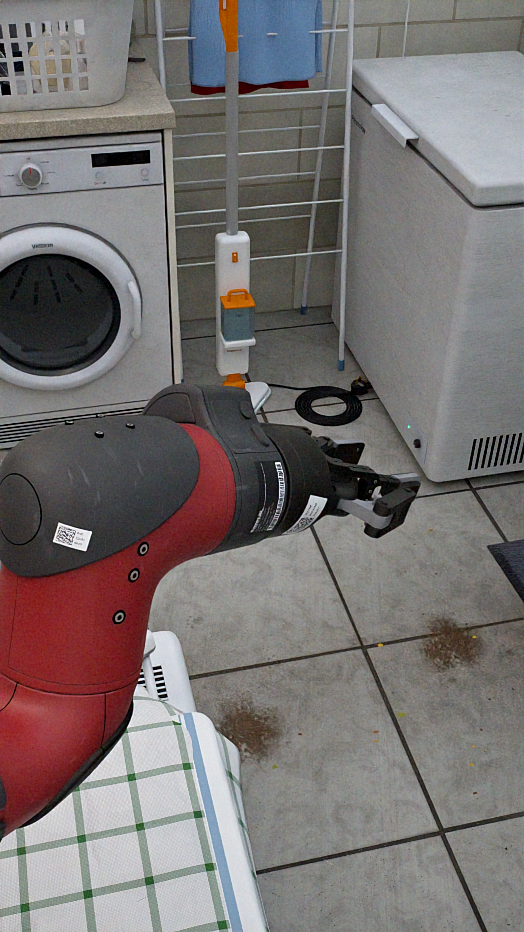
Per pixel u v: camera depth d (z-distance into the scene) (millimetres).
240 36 2484
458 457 2504
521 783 1891
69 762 520
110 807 853
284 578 2318
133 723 921
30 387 2521
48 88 2217
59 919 775
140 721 924
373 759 1927
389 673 2099
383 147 2541
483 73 2632
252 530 603
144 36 2684
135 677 554
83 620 516
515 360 2352
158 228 2386
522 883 1731
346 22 2790
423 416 2521
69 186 2266
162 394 614
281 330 3223
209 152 2927
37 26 2066
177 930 769
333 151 3017
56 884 798
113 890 794
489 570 2351
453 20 2859
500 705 2036
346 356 3102
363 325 2891
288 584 2303
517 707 2033
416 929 1663
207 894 791
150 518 519
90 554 502
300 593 2280
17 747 501
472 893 1715
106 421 538
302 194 3080
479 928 1666
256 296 3265
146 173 2287
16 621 524
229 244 2569
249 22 2463
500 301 2235
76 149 2220
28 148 2194
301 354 3107
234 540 597
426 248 2355
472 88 2530
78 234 2319
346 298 3014
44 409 2623
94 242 2336
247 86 2620
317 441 727
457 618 2226
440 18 2846
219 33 2444
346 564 2360
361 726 1989
